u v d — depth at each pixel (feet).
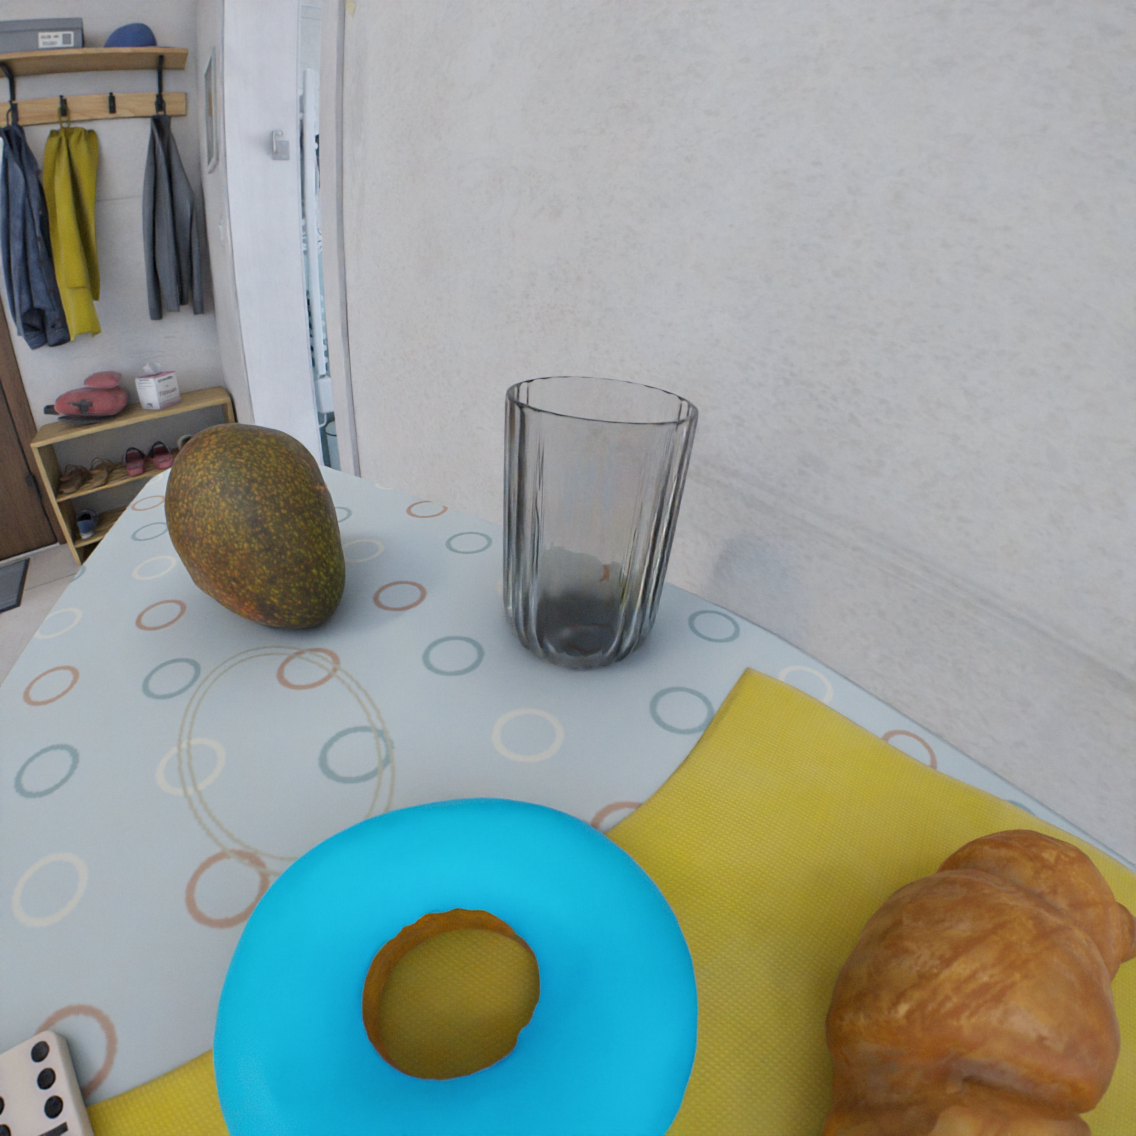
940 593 0.684
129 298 5.065
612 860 0.347
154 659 0.605
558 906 0.315
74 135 3.644
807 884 0.439
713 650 0.733
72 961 0.292
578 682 0.661
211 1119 0.231
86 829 0.393
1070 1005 0.195
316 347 5.232
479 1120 0.201
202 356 6.047
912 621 0.730
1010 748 0.646
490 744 0.566
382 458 2.191
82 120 3.652
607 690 0.653
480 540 0.941
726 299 0.798
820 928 0.401
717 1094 0.286
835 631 0.843
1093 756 0.548
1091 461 0.480
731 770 0.554
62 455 5.304
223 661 0.622
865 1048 0.245
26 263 3.819
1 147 3.230
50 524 5.525
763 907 0.420
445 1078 0.289
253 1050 0.215
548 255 1.067
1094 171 0.364
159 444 5.905
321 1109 0.197
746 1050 0.313
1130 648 0.489
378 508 1.019
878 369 0.655
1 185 3.260
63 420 4.719
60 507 4.975
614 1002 0.255
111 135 3.964
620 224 0.897
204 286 5.624
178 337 5.714
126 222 4.599
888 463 0.690
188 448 0.584
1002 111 0.406
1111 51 0.289
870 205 0.574
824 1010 0.338
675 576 1.098
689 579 1.070
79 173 3.817
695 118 0.700
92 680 0.555
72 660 0.577
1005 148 0.423
